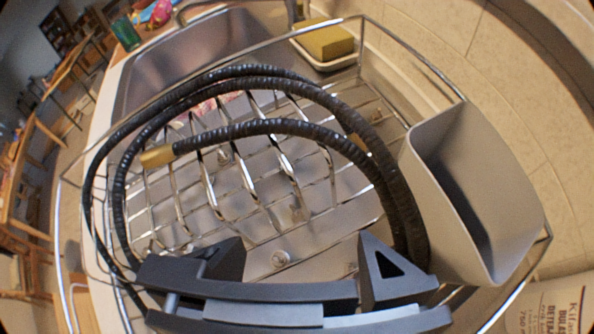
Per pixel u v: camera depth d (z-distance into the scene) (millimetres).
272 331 54
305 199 244
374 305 83
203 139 155
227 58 188
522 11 87
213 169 274
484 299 163
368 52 354
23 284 597
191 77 184
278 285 69
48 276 1034
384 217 202
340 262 210
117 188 150
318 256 216
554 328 54
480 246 149
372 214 228
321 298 63
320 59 322
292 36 196
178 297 70
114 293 197
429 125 128
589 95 52
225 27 559
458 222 94
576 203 87
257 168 267
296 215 218
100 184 299
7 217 574
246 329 55
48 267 1082
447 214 102
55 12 2134
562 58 69
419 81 292
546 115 112
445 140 165
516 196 107
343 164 257
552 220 126
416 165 115
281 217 238
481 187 143
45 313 815
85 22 3178
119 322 191
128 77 436
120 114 370
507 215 119
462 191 168
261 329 55
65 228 1270
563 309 54
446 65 225
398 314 60
